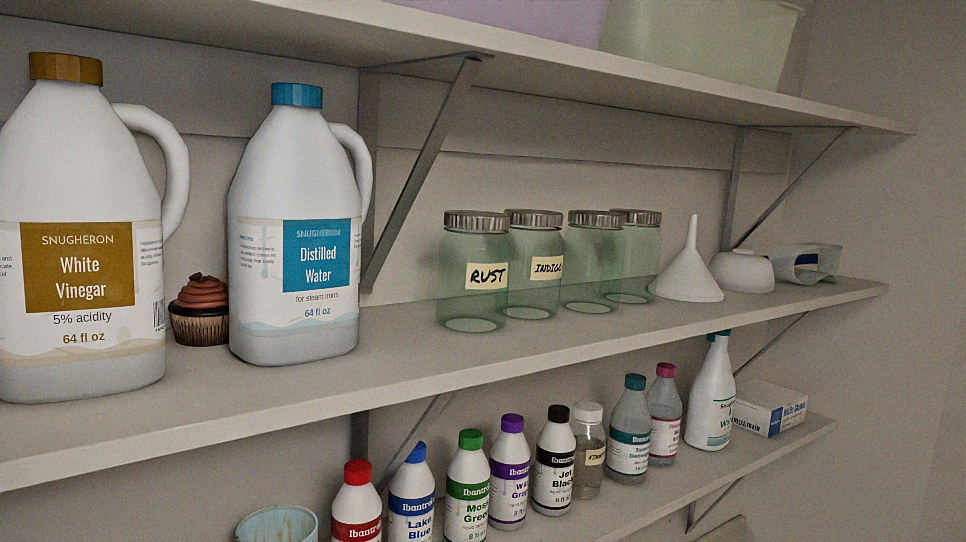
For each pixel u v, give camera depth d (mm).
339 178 560
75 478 617
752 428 1220
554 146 913
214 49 608
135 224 458
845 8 1295
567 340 690
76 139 435
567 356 662
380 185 770
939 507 1223
